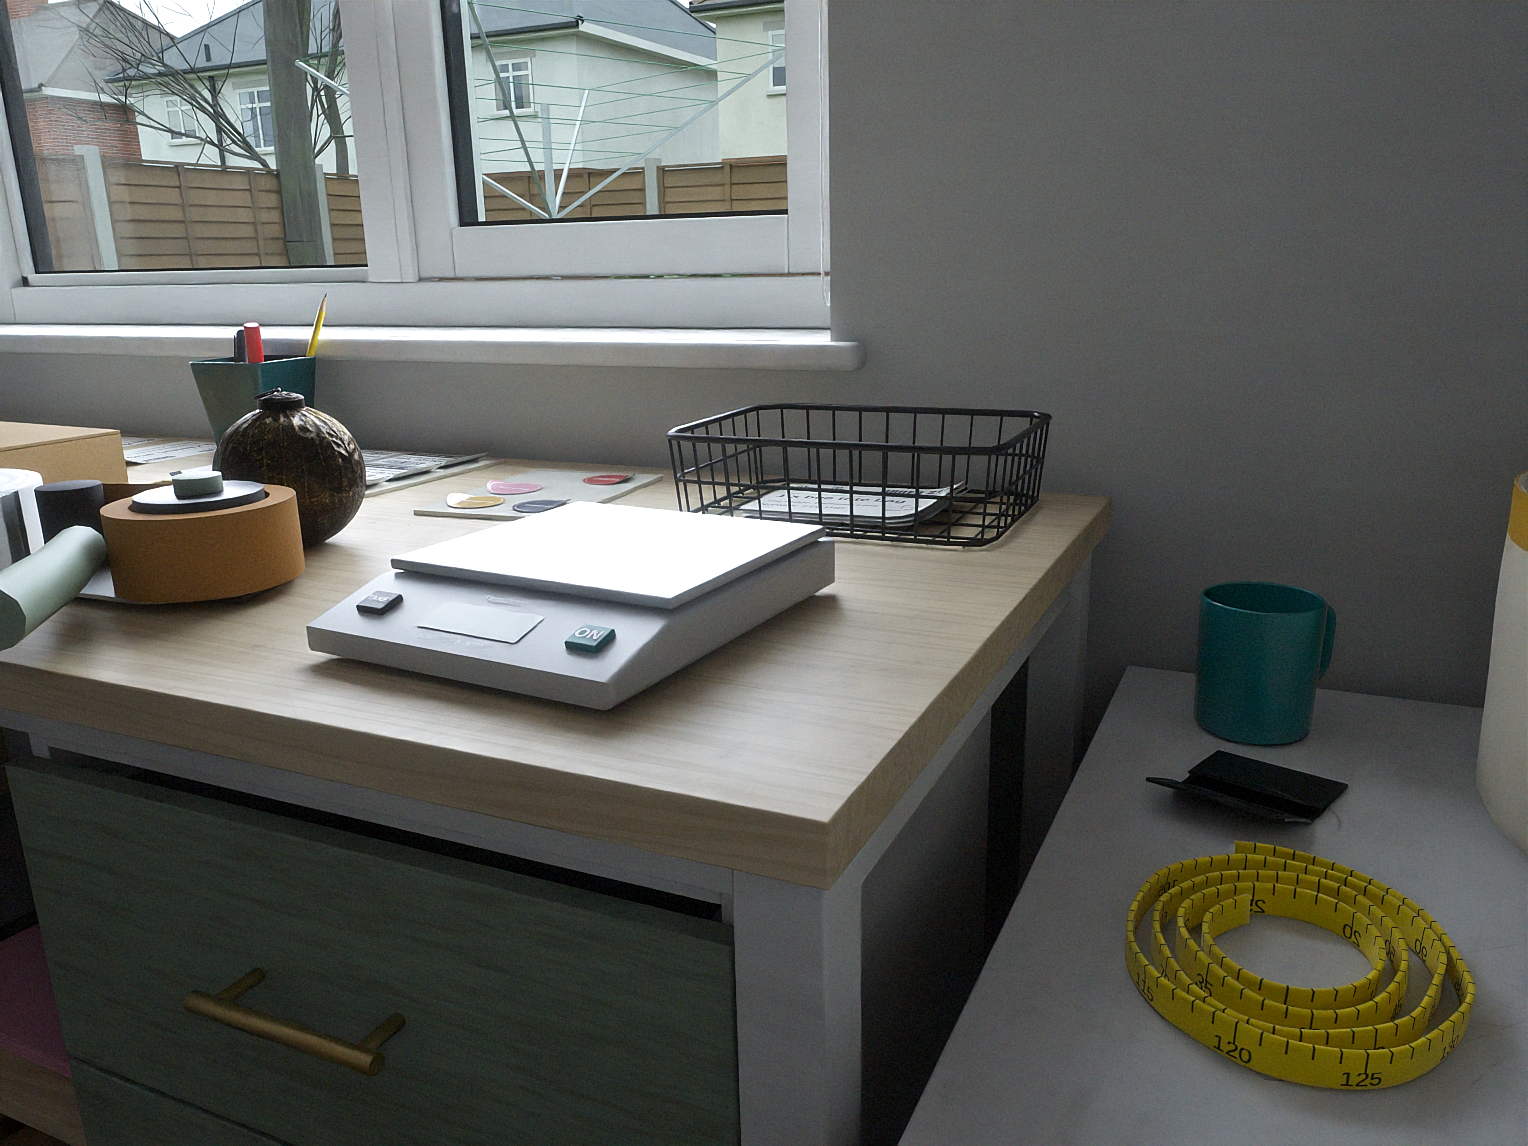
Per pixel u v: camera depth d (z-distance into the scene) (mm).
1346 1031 474
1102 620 973
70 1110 793
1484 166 784
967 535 806
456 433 1213
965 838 816
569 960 515
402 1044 579
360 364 1244
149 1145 706
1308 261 842
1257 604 837
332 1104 617
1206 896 581
